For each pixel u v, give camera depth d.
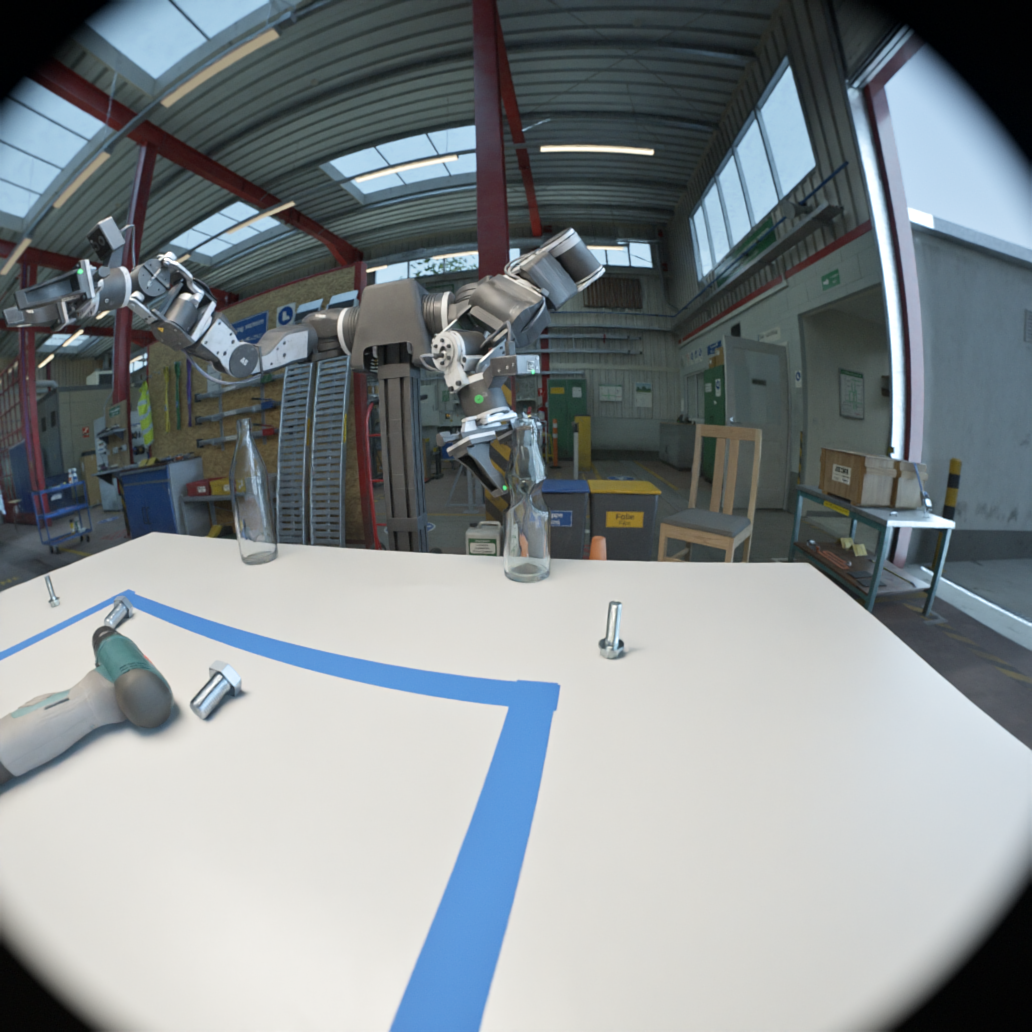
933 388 1.733
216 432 3.098
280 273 9.576
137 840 0.113
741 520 2.032
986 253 1.227
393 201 6.545
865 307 2.697
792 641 0.311
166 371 2.991
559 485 2.299
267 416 2.961
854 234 1.868
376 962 0.089
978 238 1.176
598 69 2.786
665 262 7.944
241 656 0.326
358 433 2.860
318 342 0.664
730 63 2.200
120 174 2.940
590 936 0.102
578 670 0.319
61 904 0.065
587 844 0.156
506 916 0.117
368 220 7.488
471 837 0.166
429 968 0.089
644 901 0.116
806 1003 0.051
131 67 1.599
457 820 0.178
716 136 3.584
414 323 0.622
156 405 3.185
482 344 0.483
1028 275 1.141
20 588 0.396
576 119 3.998
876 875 0.083
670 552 2.910
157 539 0.740
